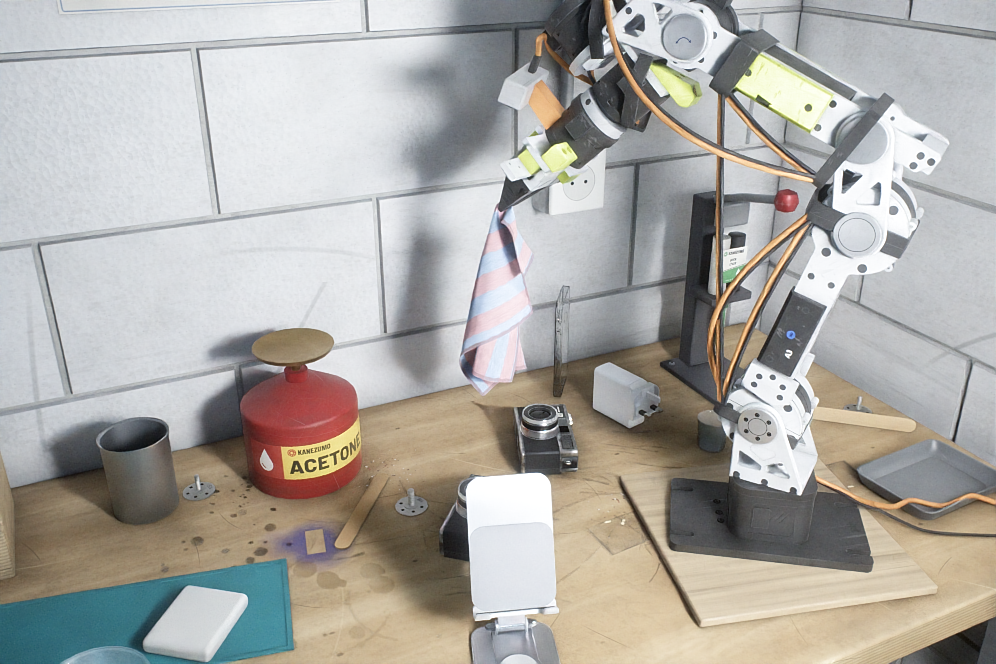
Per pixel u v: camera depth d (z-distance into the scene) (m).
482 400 1.329
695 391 1.353
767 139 0.845
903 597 0.952
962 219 1.196
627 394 1.237
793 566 0.984
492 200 1.280
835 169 0.822
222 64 1.060
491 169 1.261
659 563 1.005
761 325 1.593
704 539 1.009
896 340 1.331
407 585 0.973
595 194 1.283
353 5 1.099
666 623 0.922
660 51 0.868
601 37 0.890
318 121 1.133
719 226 0.903
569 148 0.935
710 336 0.956
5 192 1.013
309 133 1.134
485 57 1.196
